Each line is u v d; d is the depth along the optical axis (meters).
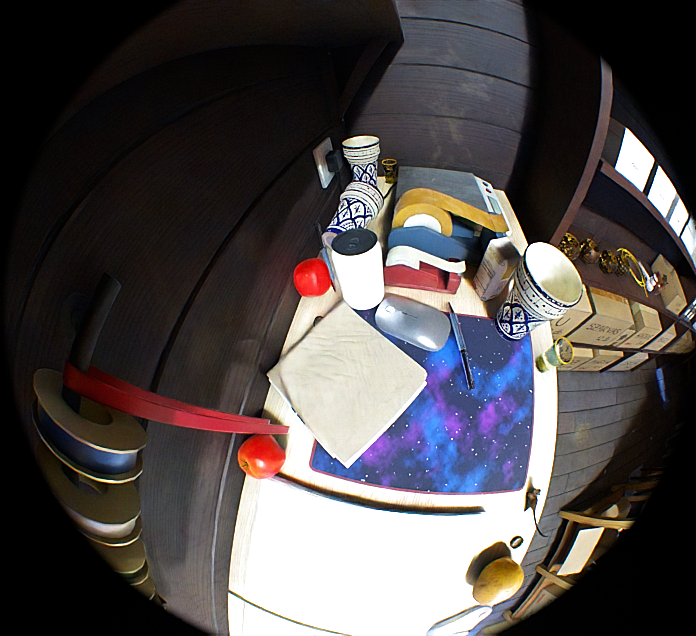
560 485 0.563
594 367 0.786
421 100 0.339
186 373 0.158
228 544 0.158
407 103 0.355
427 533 0.156
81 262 0.056
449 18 0.114
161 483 0.103
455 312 0.314
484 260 0.270
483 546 0.129
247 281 0.236
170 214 0.123
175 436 0.136
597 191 0.291
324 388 0.277
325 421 0.253
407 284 0.338
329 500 0.198
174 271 0.139
